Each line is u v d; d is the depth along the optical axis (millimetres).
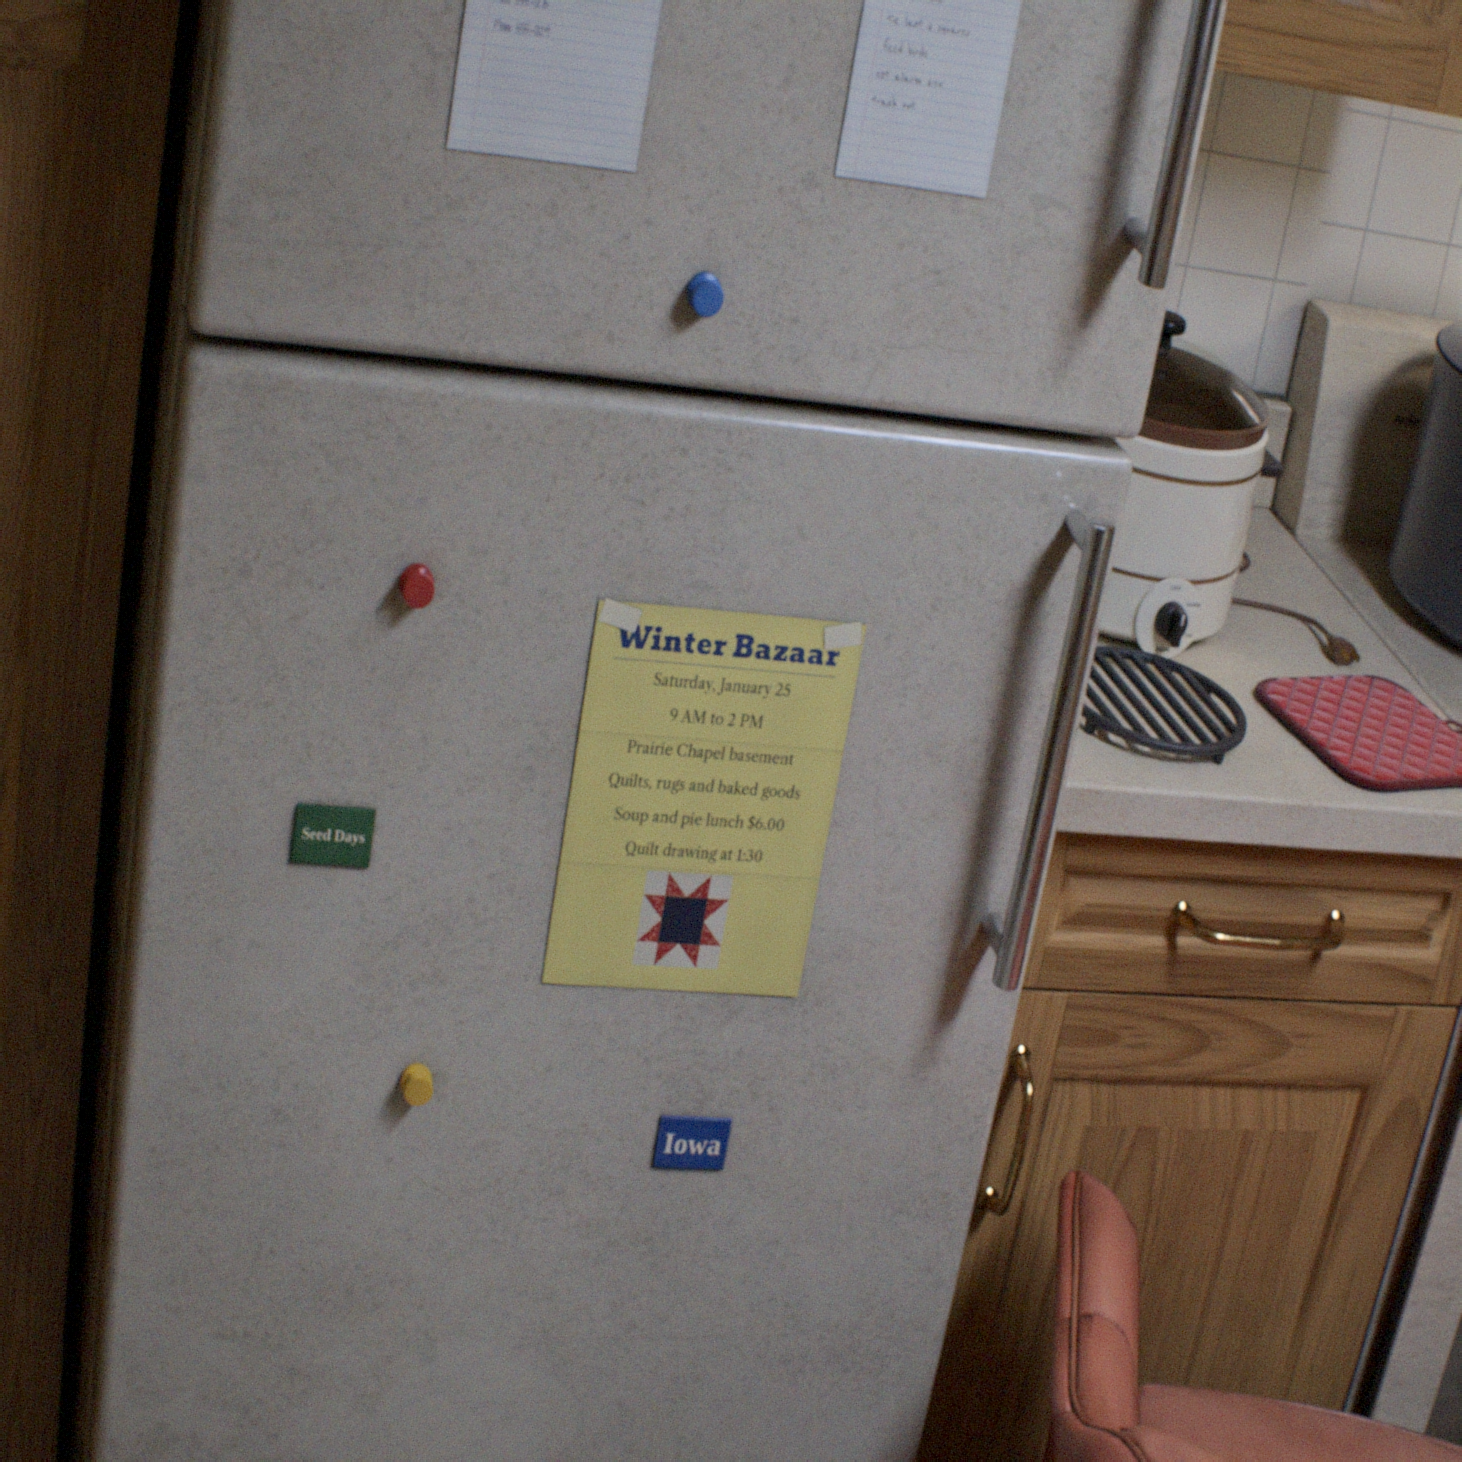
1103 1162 2659
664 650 2212
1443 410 2871
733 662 2231
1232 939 2546
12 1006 2346
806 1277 2471
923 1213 2476
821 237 2119
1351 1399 2865
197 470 2067
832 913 2339
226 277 2019
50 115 2089
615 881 2277
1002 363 2193
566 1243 2396
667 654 2214
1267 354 3100
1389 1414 2826
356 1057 2281
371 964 2253
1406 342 3065
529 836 2245
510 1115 2336
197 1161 2281
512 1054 2315
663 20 2028
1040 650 2295
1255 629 2837
